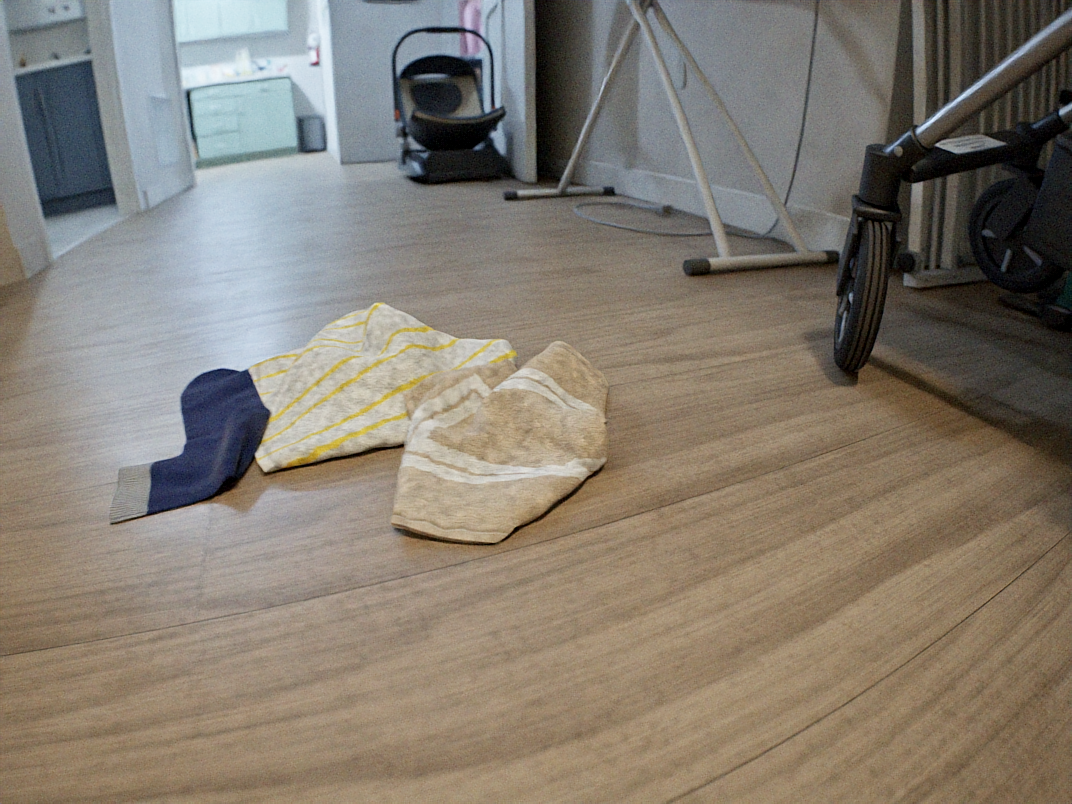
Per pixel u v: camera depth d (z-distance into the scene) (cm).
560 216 141.2
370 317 55.0
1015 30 89.9
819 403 51.9
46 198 254.6
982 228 68.8
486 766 22.5
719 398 53.0
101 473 41.8
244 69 497.4
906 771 20.4
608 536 36.3
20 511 36.5
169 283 97.1
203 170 489.5
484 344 57.5
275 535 36.0
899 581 31.0
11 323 82.0
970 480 39.7
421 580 32.8
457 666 27.4
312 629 29.2
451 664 27.5
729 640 28.3
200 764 21.3
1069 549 31.5
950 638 26.6
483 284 86.8
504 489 38.3
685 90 139.7
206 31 481.0
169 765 21.0
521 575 33.3
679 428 48.2
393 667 27.2
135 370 60.9
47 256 127.6
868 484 40.1
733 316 73.8
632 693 25.8
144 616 28.9
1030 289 64.1
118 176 207.7
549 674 27.0
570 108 203.1
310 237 127.1
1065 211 35.3
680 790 21.1
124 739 21.8
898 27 79.3
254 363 61.7
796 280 91.0
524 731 24.1
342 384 48.4
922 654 26.0
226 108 506.2
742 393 53.9
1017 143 53.5
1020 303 82.1
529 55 183.2
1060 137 33.8
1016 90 97.7
